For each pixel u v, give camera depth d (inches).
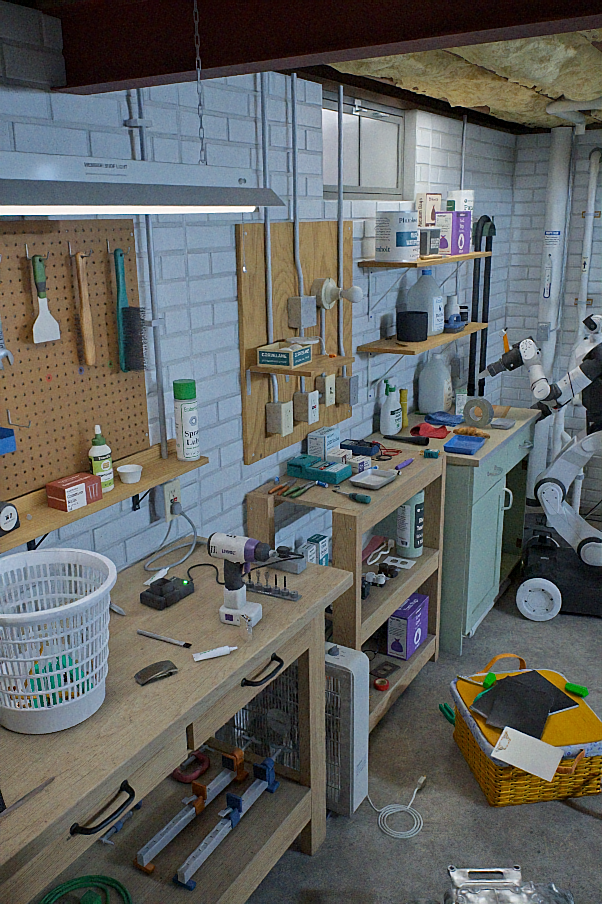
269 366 98.38
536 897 73.46
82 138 73.57
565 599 143.23
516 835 94.29
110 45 67.57
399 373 144.49
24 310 69.35
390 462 117.18
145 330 77.93
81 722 59.70
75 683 57.84
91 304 76.02
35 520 70.49
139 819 84.71
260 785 86.91
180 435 86.11
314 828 91.13
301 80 104.03
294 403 111.42
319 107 108.76
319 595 79.01
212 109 89.05
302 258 108.42
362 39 56.16
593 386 135.41
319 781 90.54
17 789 52.77
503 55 93.47
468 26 52.27
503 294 192.32
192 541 91.99
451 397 151.49
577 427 193.95
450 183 153.40
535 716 99.95
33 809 50.95
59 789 52.70
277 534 114.44
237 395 100.99
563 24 48.94
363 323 129.03
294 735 99.58
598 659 131.00
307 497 103.22
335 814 98.13
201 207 56.41
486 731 98.77
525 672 110.62
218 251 93.80
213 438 97.76
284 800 87.07
